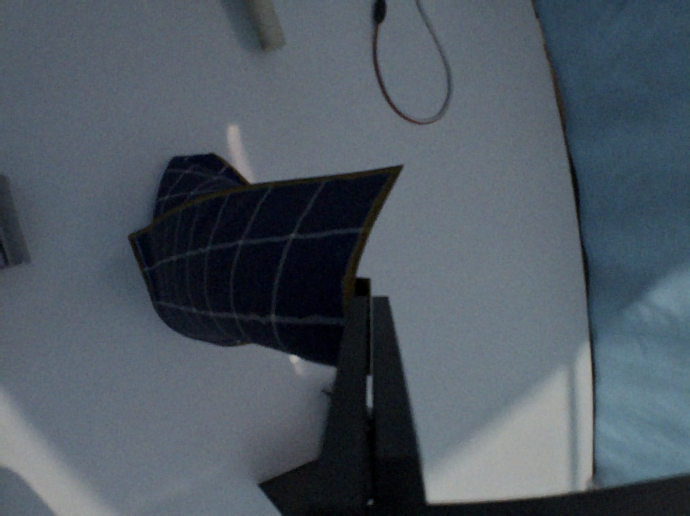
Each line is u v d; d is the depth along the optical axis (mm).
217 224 198
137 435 351
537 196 635
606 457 776
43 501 303
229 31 382
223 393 393
